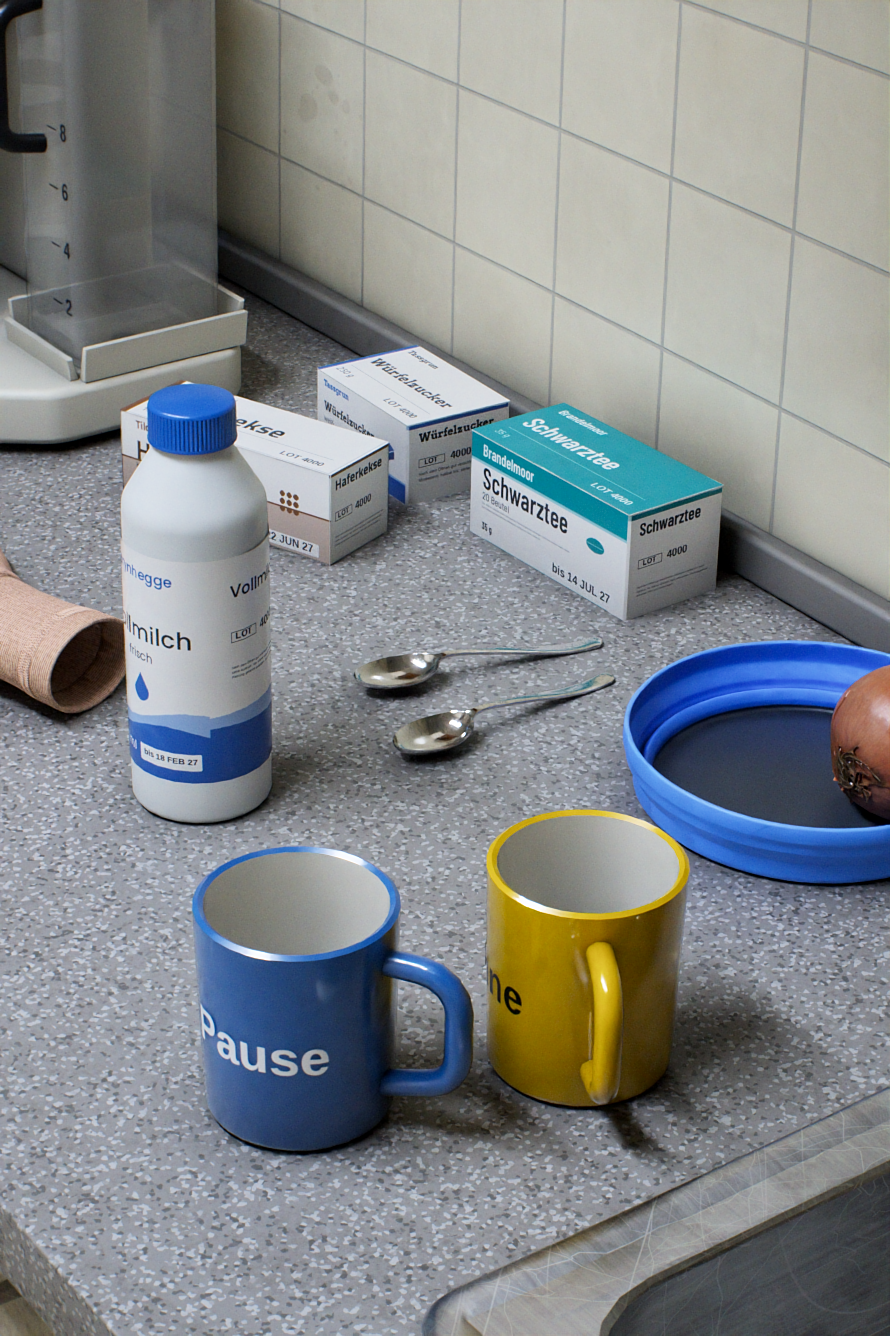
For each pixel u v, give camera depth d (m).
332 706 1.394
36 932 1.211
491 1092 1.125
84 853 1.268
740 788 1.330
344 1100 1.077
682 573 1.498
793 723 1.390
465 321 1.705
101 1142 1.086
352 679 1.419
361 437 1.545
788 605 1.508
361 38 1.710
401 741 1.353
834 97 1.382
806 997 1.191
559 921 1.070
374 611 1.484
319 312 1.811
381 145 1.725
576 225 1.586
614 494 1.475
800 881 1.266
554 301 1.624
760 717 1.395
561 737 1.376
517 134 1.607
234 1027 1.060
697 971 1.205
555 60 1.558
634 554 1.468
